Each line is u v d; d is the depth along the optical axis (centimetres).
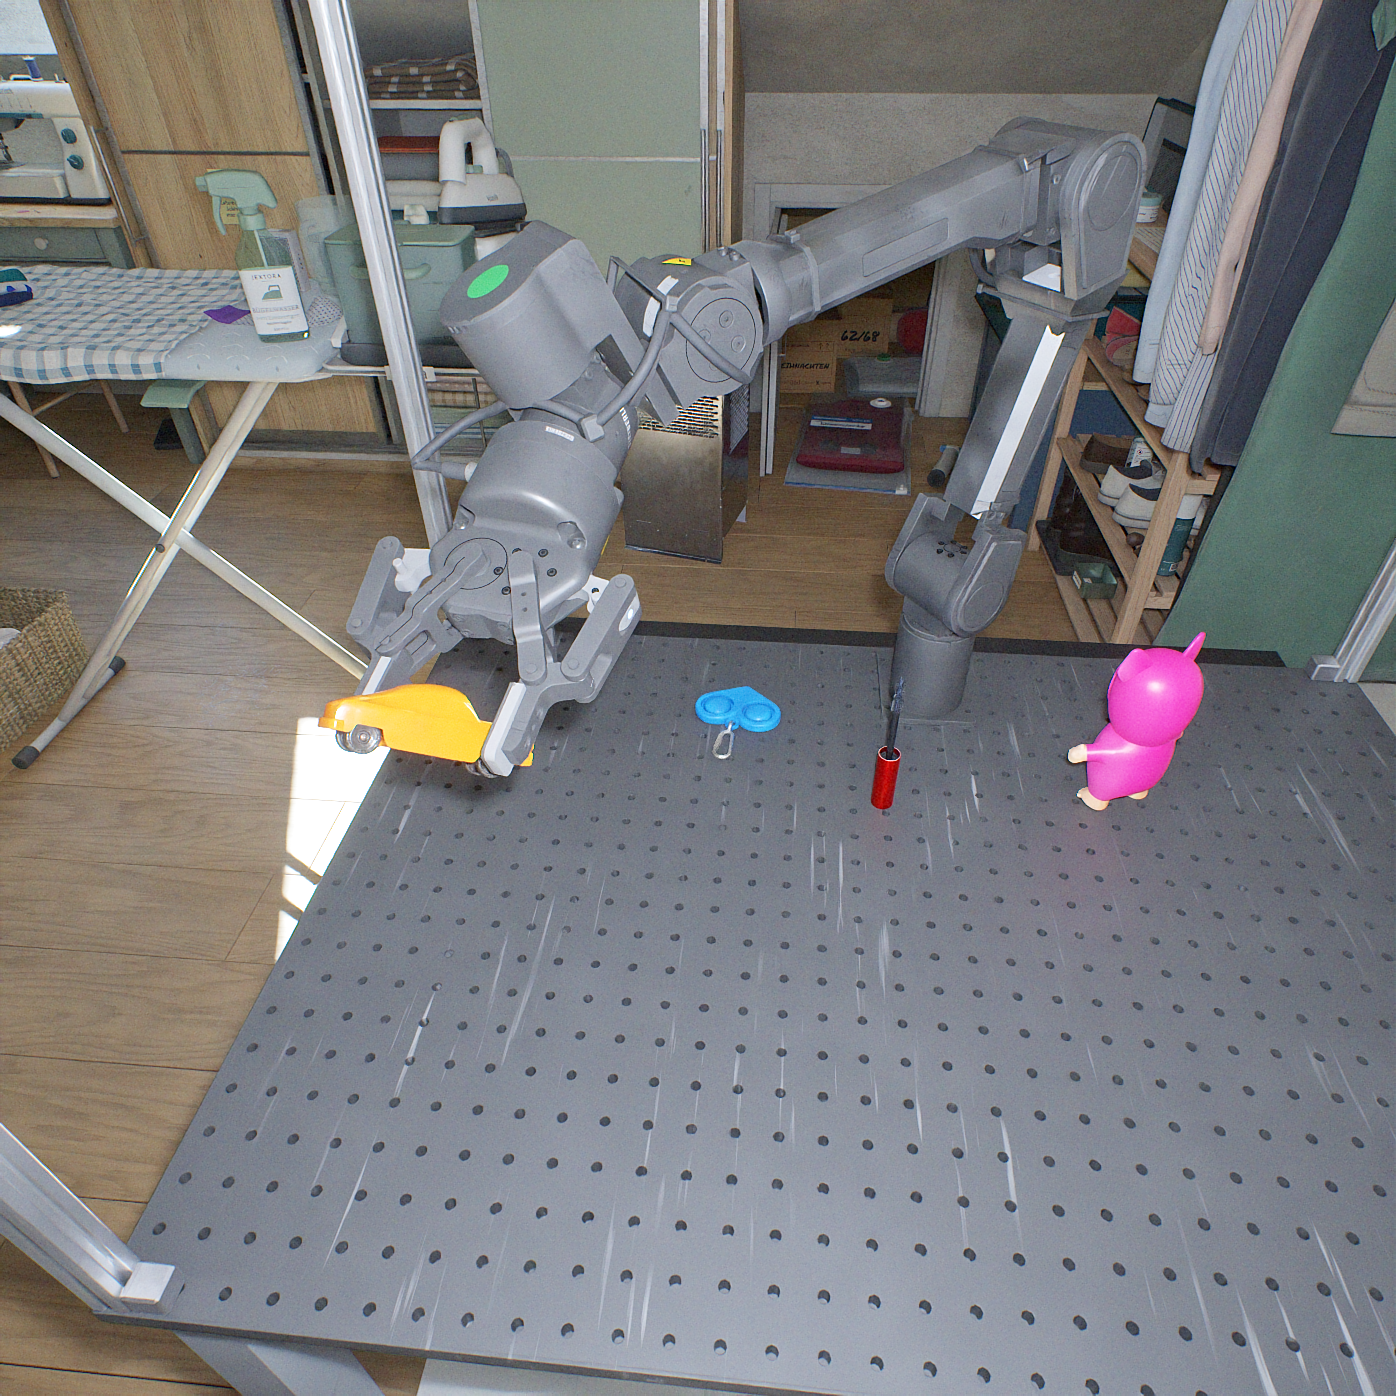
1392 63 88.2
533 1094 54.2
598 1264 47.2
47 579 251.3
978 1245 47.8
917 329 373.1
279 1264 47.3
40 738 196.4
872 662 86.8
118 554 261.6
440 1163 51.2
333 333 138.3
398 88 239.2
